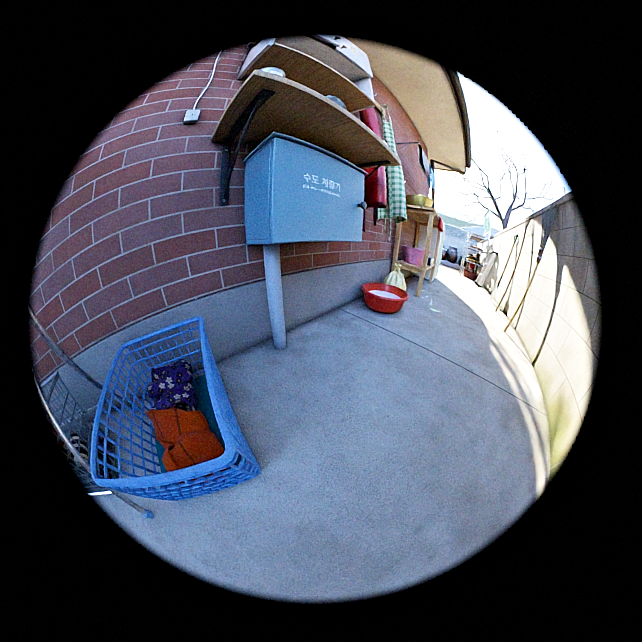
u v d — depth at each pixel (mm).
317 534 115
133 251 221
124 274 221
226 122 145
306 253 660
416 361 560
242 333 581
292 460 277
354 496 195
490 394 342
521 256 674
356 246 880
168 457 140
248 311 566
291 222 360
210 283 438
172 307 370
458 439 254
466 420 296
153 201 203
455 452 224
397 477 218
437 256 1564
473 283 2258
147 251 255
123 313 246
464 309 1041
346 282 925
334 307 936
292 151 255
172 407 236
